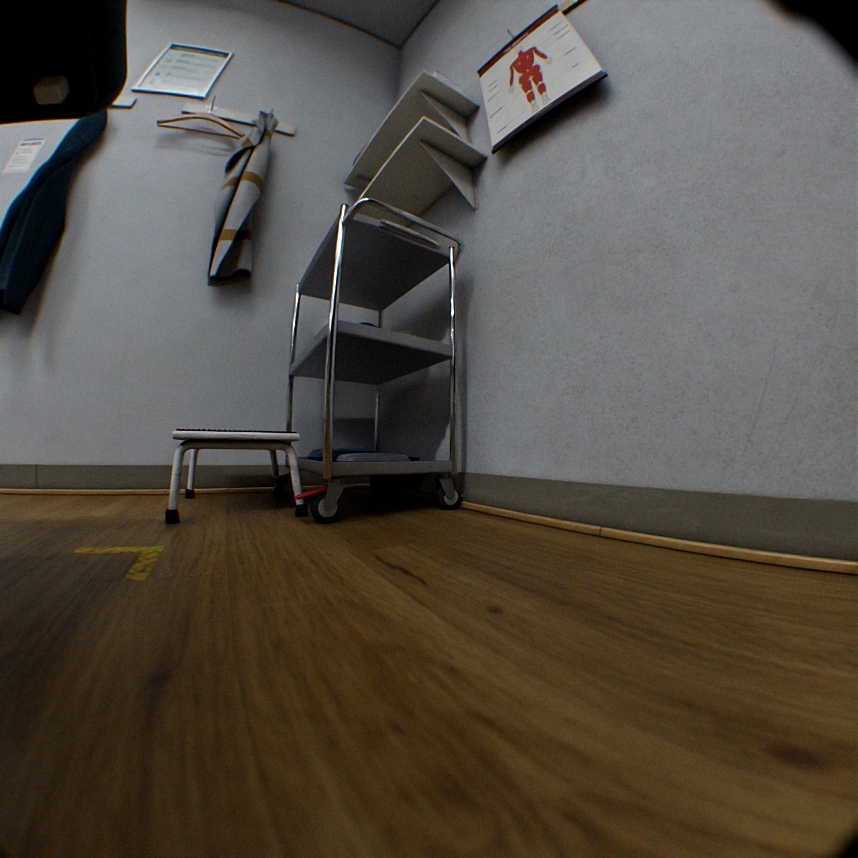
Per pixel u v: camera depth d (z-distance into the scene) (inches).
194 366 38.54
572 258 23.79
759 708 3.69
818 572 8.45
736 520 13.77
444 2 34.44
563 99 18.86
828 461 9.06
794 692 3.46
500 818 3.29
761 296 11.73
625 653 7.81
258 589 12.86
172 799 2.73
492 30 25.37
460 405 37.43
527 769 4.36
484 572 16.11
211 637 8.54
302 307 47.30
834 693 2.54
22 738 1.99
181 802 2.75
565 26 14.94
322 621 10.73
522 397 29.66
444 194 39.07
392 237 29.69
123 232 29.63
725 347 14.39
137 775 2.89
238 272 40.70
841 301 7.25
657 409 18.90
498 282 31.65
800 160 6.22
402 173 34.77
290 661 8.08
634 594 11.78
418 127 26.61
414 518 29.88
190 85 28.43
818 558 8.76
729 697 4.53
